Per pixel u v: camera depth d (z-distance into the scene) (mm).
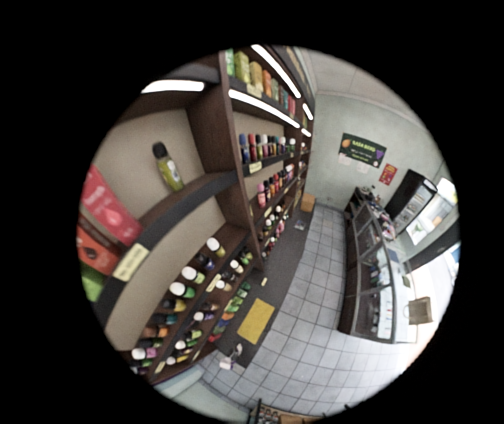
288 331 994
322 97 750
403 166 772
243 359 352
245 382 486
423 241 713
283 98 201
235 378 517
